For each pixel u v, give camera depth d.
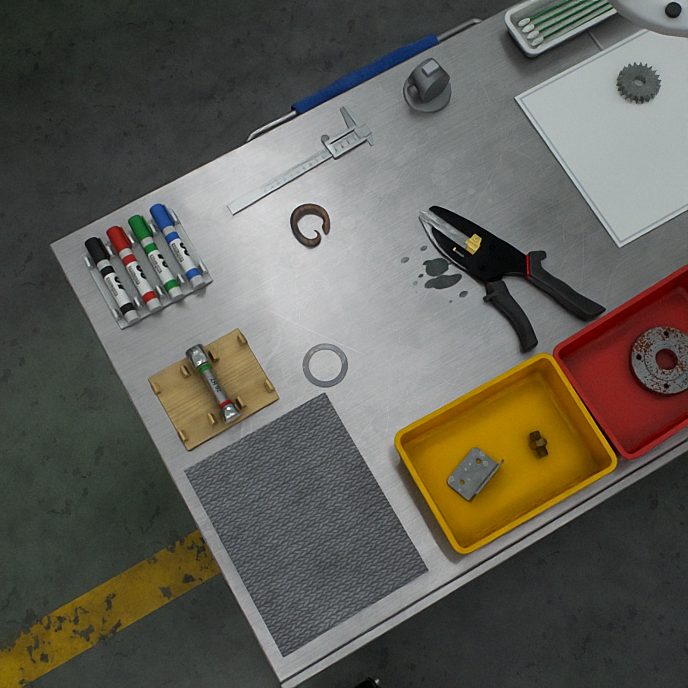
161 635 2.100
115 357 1.350
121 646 2.094
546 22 1.487
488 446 1.312
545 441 1.297
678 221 1.402
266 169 1.426
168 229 1.375
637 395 1.330
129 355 1.350
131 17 2.511
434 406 1.330
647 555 2.142
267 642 1.247
